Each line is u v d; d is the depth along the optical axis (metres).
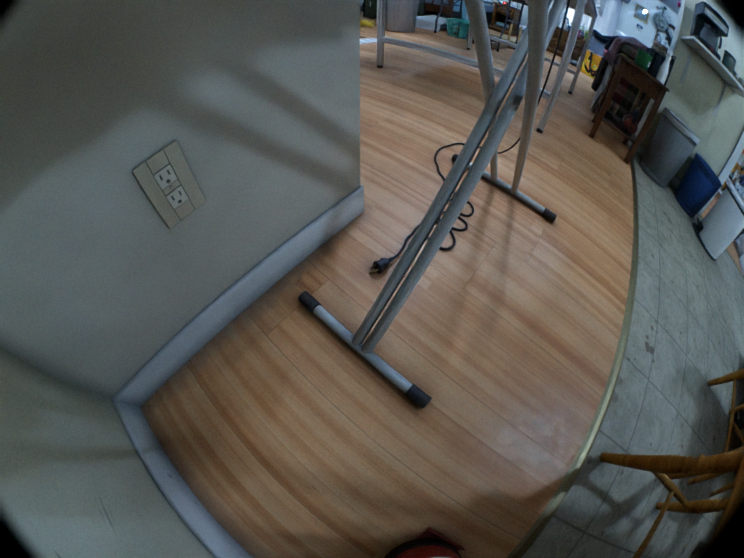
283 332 0.568
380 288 0.629
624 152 1.151
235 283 0.533
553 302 0.606
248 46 0.266
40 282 0.184
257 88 0.323
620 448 0.377
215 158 0.345
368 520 0.364
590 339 0.546
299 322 0.581
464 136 1.000
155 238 0.334
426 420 0.473
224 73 0.270
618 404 0.442
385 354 0.547
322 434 0.457
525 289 0.627
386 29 2.364
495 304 0.606
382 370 0.507
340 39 0.358
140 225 0.301
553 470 0.387
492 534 0.327
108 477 0.203
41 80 0.081
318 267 0.657
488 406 0.482
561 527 0.301
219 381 0.502
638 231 0.764
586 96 1.712
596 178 0.928
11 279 0.136
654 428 0.377
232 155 0.366
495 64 1.772
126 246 0.296
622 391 0.459
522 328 0.572
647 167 1.032
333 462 0.428
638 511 0.247
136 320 0.368
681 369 0.449
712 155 0.628
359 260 0.669
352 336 0.543
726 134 0.432
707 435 0.270
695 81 0.466
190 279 0.433
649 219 0.816
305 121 0.431
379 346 0.556
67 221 0.199
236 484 0.387
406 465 0.425
